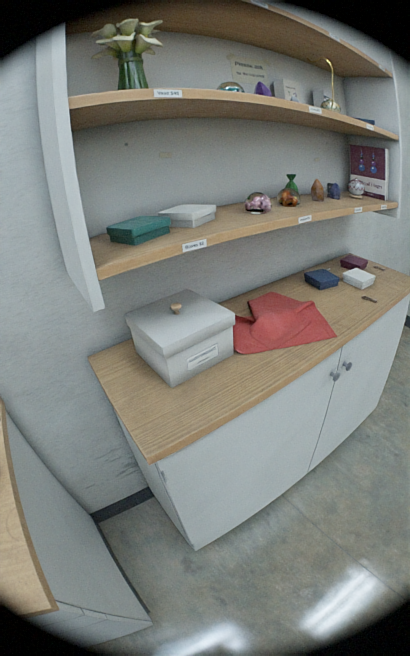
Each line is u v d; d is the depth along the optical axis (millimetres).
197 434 570
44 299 677
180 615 766
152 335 644
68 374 799
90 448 953
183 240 543
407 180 1478
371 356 1030
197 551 1028
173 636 677
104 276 479
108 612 450
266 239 1004
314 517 1095
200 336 655
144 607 760
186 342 637
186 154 702
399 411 1507
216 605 801
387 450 1308
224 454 701
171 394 656
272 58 660
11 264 592
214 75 616
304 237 1110
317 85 796
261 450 807
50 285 673
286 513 1140
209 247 891
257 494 973
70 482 963
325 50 565
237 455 740
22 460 637
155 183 697
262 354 744
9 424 678
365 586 740
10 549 332
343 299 942
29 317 671
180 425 580
